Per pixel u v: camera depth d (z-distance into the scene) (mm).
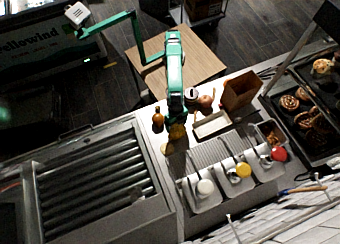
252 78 1048
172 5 2931
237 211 927
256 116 1119
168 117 936
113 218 566
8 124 1845
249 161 831
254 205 934
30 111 1892
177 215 931
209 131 1090
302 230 390
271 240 425
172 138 1047
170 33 1216
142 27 2771
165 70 1502
